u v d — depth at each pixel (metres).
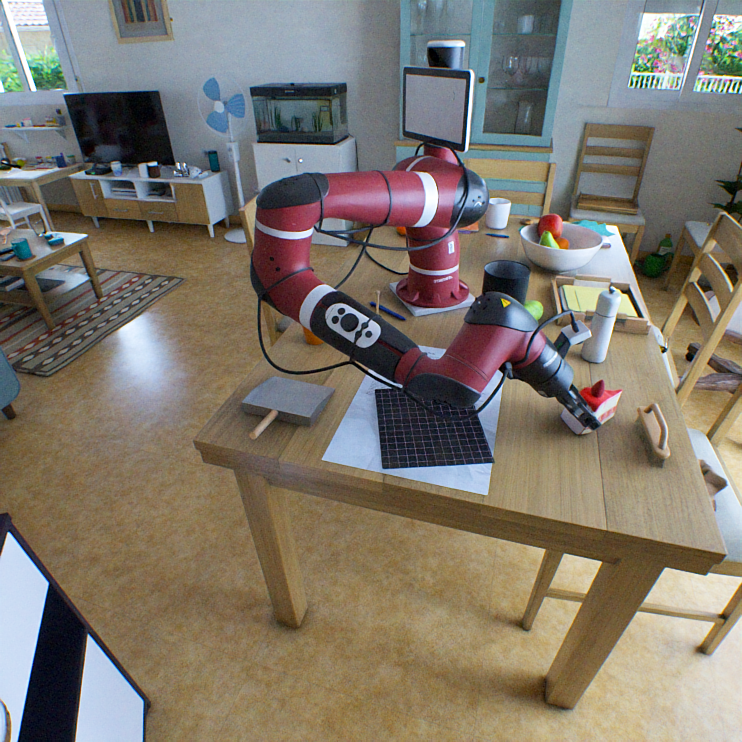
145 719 1.074
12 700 0.615
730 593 1.384
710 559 0.697
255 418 0.958
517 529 0.790
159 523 1.646
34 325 2.807
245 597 1.422
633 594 0.837
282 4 3.161
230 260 3.559
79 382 2.336
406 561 1.512
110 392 2.265
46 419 2.110
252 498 1.020
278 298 0.866
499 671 1.237
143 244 3.893
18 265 2.501
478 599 1.403
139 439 1.995
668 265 3.346
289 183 0.794
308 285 0.850
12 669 0.633
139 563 1.518
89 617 1.371
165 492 1.759
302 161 3.374
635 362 1.089
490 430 0.914
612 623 0.903
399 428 0.922
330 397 1.008
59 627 0.866
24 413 2.147
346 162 3.429
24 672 0.659
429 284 1.283
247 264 3.488
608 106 2.952
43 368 2.417
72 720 0.758
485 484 0.806
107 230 4.217
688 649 1.260
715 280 1.469
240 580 1.468
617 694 1.179
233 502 1.718
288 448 0.887
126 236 4.067
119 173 3.897
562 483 0.804
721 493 1.127
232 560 1.525
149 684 1.223
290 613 1.294
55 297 2.753
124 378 2.356
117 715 0.934
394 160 3.545
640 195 3.187
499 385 0.764
